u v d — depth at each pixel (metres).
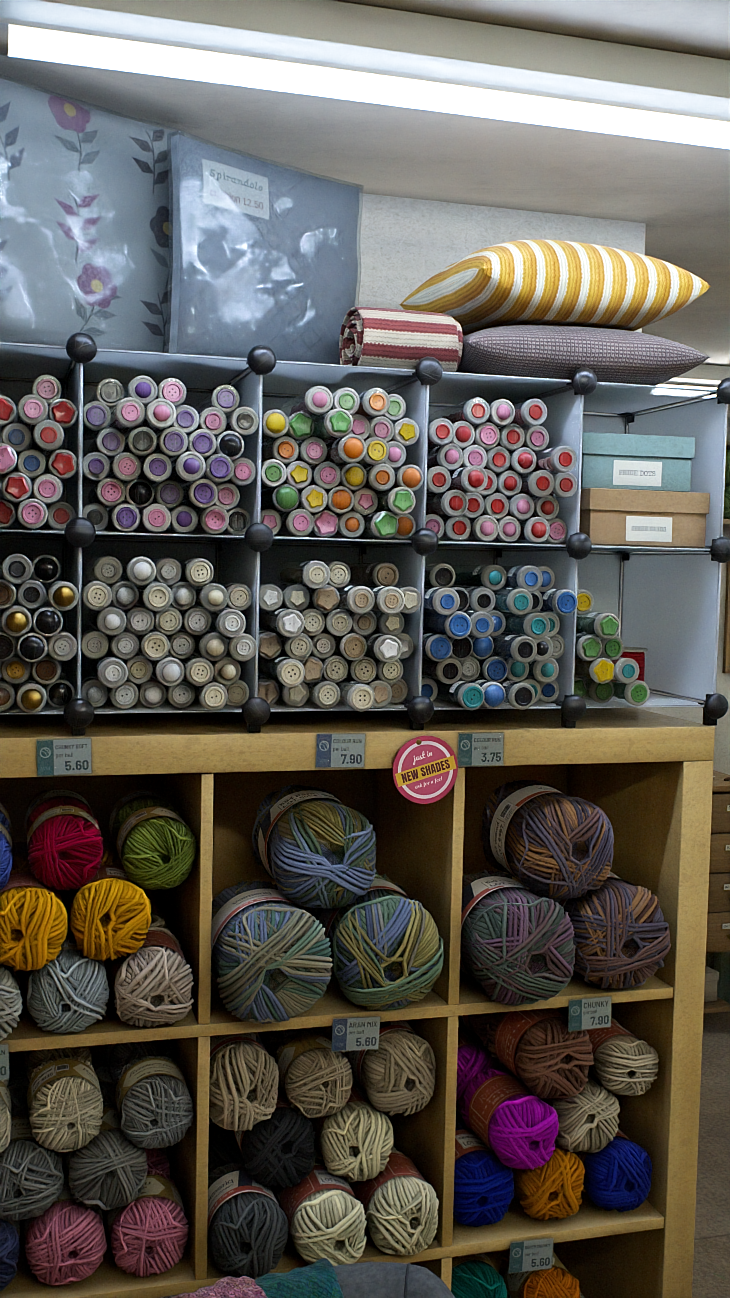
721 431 1.855
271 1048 1.929
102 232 1.663
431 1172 1.853
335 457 1.703
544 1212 1.863
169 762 1.650
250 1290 1.535
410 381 1.785
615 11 1.386
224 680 1.792
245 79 1.368
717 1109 4.091
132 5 1.310
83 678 1.811
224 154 1.676
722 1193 3.538
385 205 2.096
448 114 1.712
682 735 1.854
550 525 1.806
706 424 1.894
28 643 1.558
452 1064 1.794
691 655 1.933
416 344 1.718
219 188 1.665
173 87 1.636
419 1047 1.809
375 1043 1.754
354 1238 1.727
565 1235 1.863
